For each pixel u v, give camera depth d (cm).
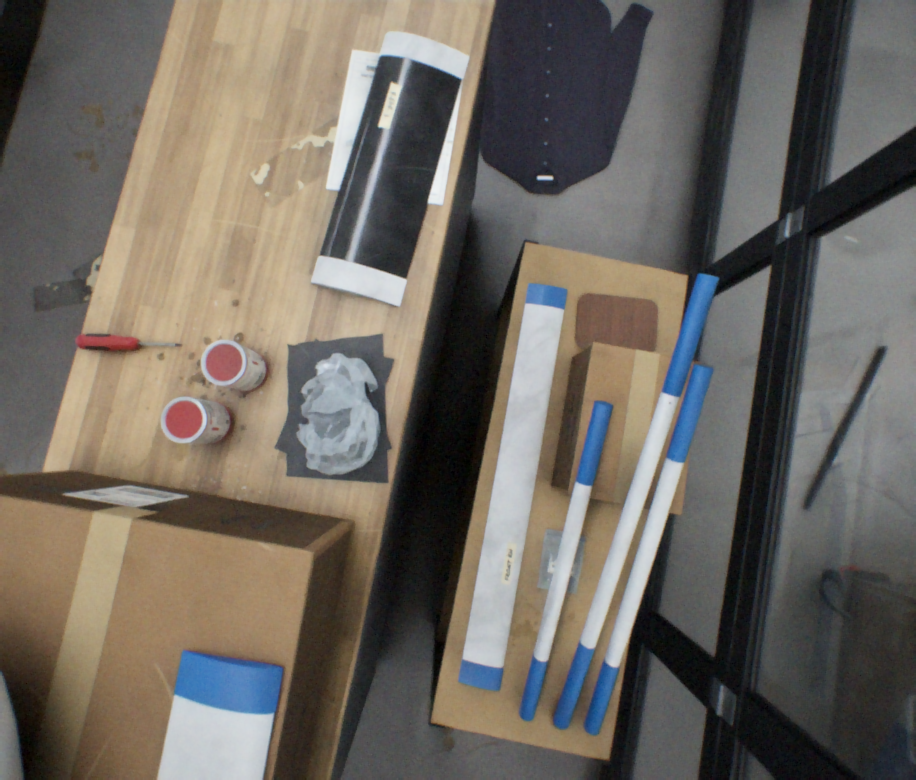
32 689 61.2
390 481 90.5
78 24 197.1
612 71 194.6
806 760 88.2
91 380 92.2
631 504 96.7
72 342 184.2
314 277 92.7
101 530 63.1
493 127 192.8
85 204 189.6
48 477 80.0
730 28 188.1
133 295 93.9
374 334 93.2
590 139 191.8
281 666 61.5
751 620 109.4
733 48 181.5
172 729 60.4
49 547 62.9
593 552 116.5
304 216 95.5
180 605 62.2
